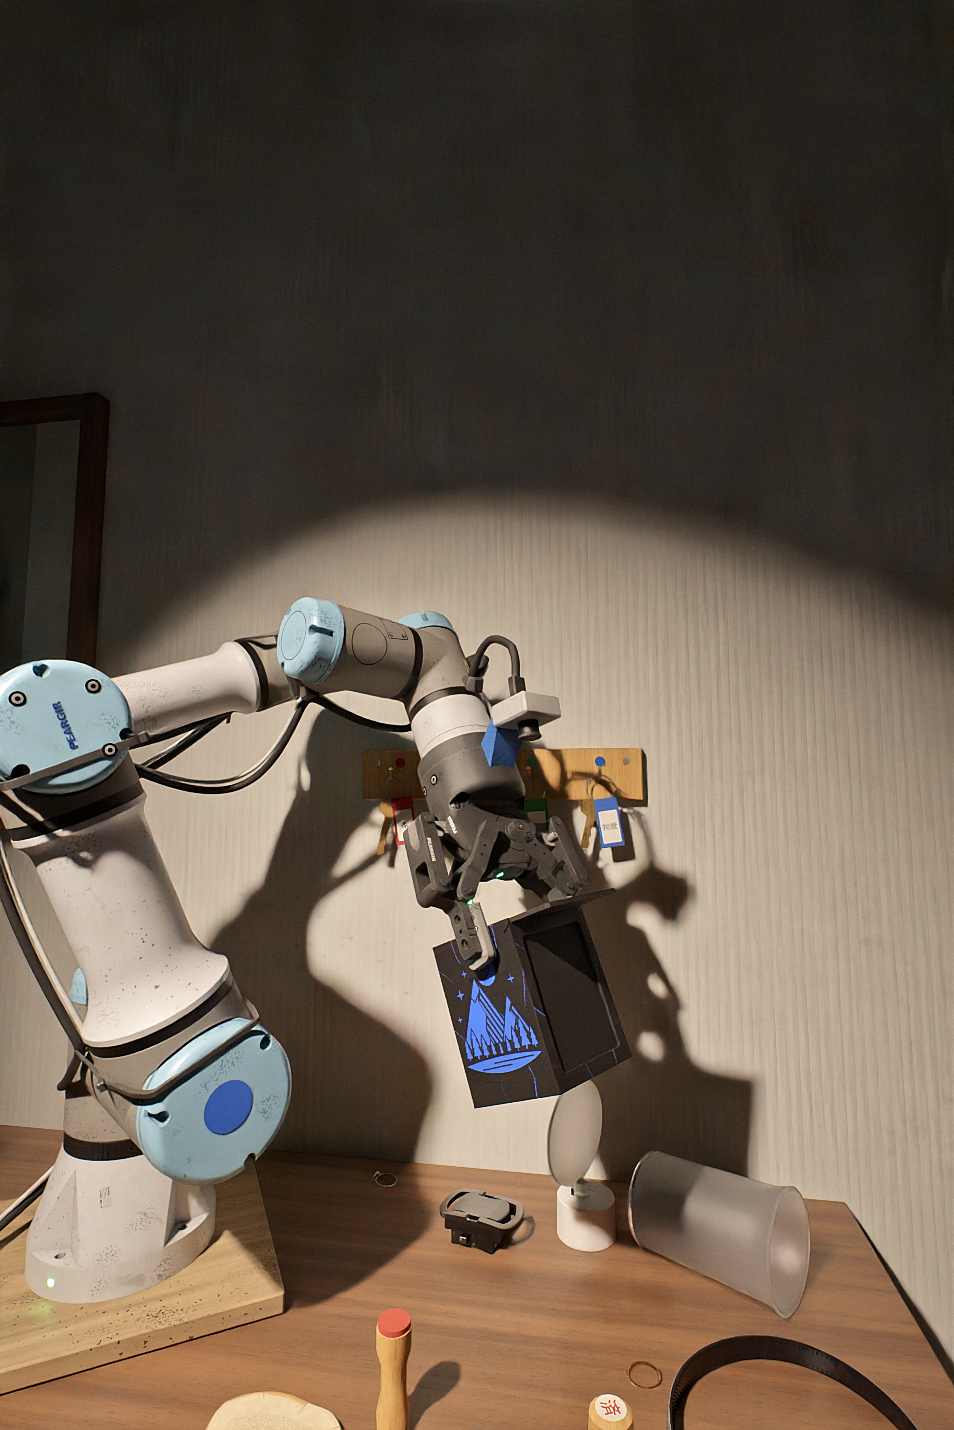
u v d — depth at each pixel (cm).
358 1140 70.1
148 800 77.7
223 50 86.1
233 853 75.4
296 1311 48.4
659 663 69.8
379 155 80.9
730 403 71.2
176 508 80.8
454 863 50.7
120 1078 41.4
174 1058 41.3
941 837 64.0
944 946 63.1
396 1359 39.0
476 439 75.5
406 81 81.3
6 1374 41.8
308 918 73.3
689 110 75.1
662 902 67.5
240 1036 43.1
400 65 81.7
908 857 64.3
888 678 66.1
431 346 77.4
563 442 73.8
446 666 57.6
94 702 39.6
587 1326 47.1
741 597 69.1
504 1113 68.0
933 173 70.1
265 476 79.3
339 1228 57.6
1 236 89.0
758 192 72.9
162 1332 45.2
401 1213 59.6
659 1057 66.2
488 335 76.4
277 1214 59.5
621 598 71.1
